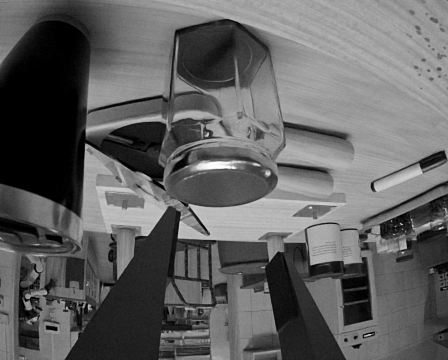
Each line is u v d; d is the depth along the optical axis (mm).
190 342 10316
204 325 10717
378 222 599
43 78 138
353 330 2364
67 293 3688
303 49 219
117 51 213
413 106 277
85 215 557
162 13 185
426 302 3453
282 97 273
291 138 302
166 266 81
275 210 500
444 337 2795
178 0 158
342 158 317
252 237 655
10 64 136
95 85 246
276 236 635
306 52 221
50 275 3678
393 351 2999
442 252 3091
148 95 264
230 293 2831
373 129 320
